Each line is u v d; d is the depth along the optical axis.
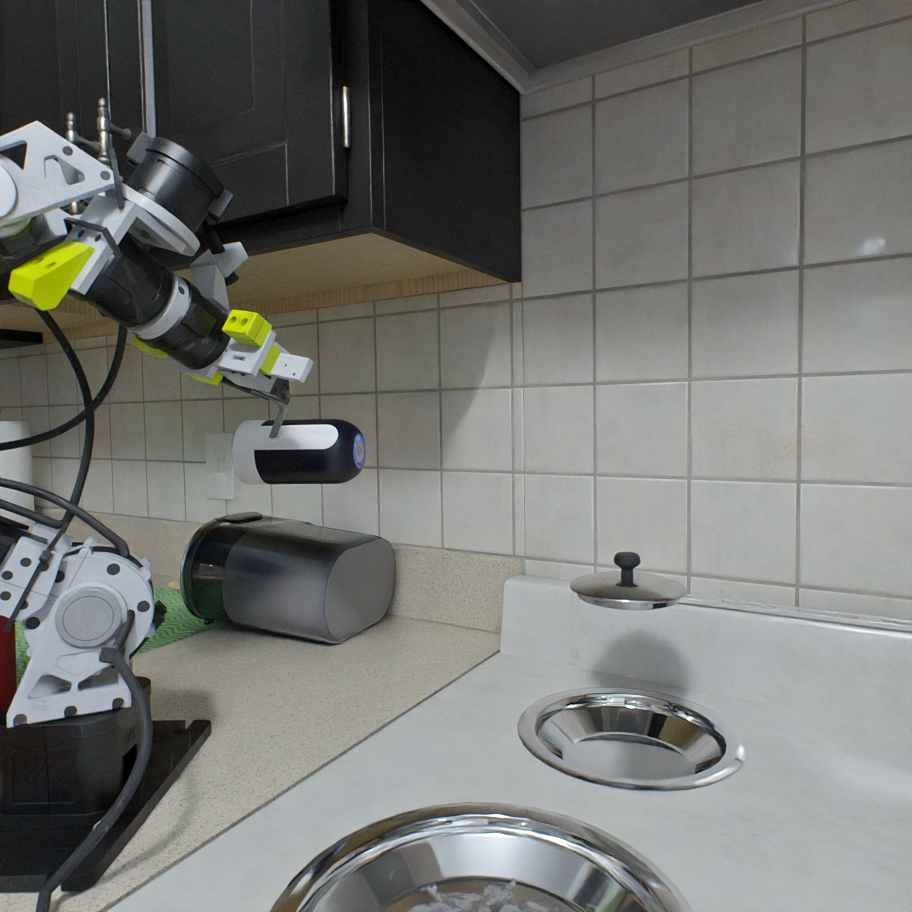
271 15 0.630
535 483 0.863
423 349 0.941
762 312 0.715
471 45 0.728
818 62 0.676
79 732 0.465
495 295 0.878
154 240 0.517
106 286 0.477
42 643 0.464
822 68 0.675
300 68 0.606
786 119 0.694
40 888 0.408
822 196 0.681
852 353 0.675
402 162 0.636
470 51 0.740
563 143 0.819
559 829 0.464
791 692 0.649
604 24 0.715
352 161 0.606
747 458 0.731
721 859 0.429
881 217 0.656
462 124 0.728
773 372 0.713
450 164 0.708
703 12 0.696
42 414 1.462
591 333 0.814
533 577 0.832
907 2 0.636
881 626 0.617
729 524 0.744
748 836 0.452
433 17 0.677
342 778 0.533
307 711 0.656
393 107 0.622
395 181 0.627
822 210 0.681
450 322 0.915
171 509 1.249
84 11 0.768
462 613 0.910
